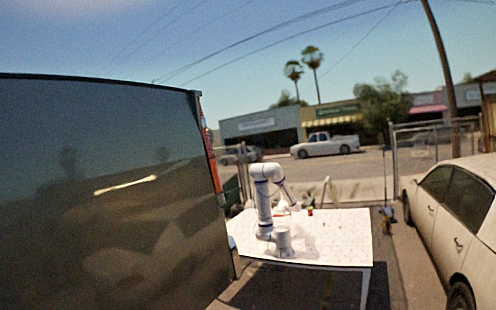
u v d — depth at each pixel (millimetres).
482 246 772
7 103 216
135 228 422
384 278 1946
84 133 359
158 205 494
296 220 2551
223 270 687
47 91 292
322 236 1982
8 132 215
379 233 3043
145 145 497
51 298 217
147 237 445
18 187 220
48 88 295
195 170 639
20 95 240
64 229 281
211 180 696
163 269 462
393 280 1846
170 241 502
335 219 2321
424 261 1912
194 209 602
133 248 404
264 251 1913
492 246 686
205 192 659
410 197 2747
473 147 2887
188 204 586
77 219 310
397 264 2098
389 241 2699
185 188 588
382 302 1589
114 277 344
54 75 306
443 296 1251
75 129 341
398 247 2454
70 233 290
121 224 394
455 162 1522
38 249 227
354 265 1361
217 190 717
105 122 409
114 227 377
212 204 677
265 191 1817
